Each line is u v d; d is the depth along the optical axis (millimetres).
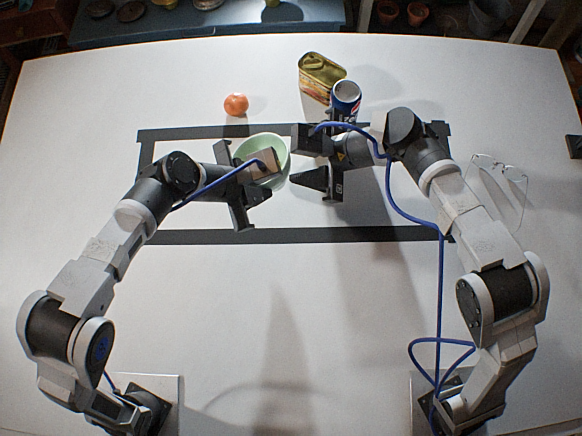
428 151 540
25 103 975
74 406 428
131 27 1316
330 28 1370
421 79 962
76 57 1011
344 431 744
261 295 824
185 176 580
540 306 435
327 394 766
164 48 1005
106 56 1006
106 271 452
